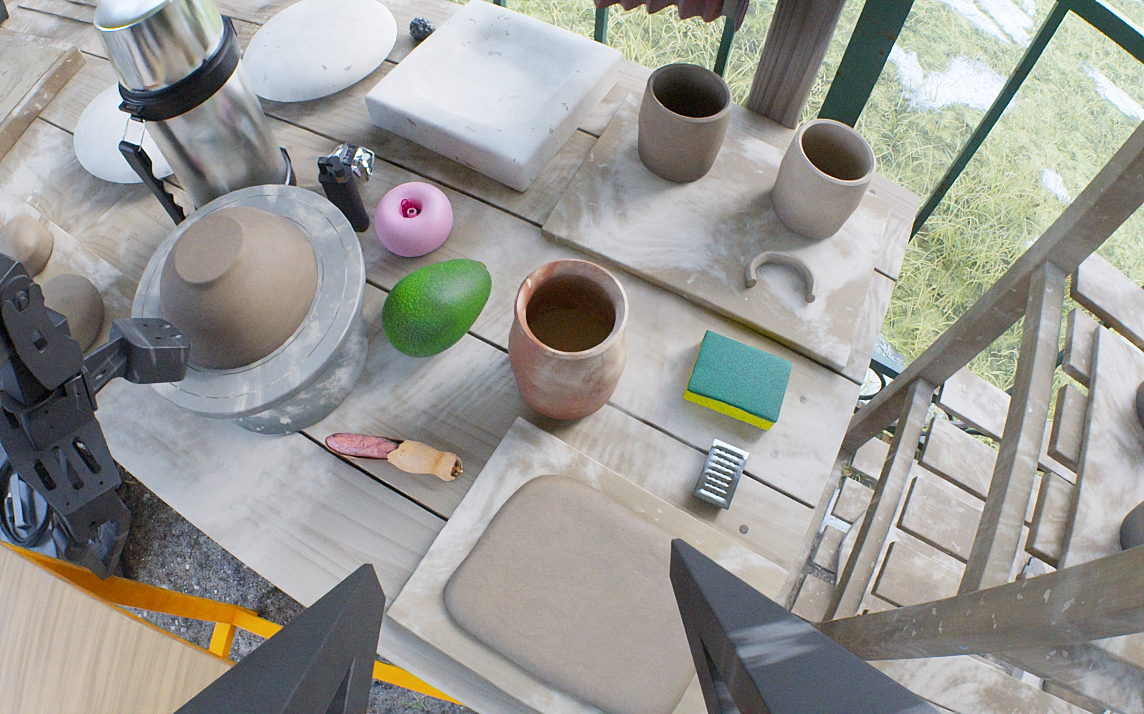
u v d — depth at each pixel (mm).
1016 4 2183
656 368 597
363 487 557
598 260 635
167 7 381
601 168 660
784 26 589
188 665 539
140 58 401
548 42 689
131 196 668
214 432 571
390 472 562
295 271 470
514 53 706
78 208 665
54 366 314
